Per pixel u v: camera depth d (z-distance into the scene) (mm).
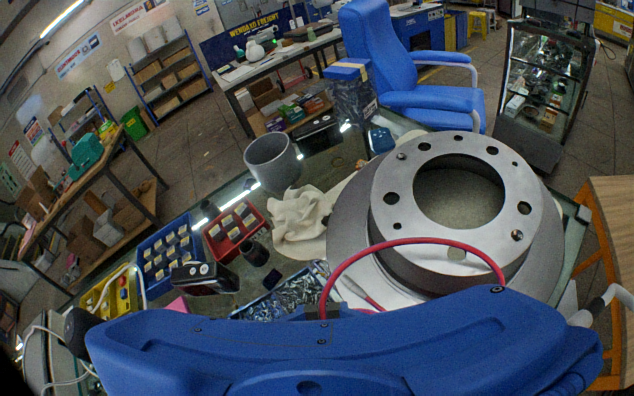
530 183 177
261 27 1959
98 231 1026
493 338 51
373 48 1064
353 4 964
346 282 198
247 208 315
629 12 2192
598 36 3228
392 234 177
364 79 380
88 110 2341
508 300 73
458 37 2990
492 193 269
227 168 1987
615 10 2420
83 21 1852
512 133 1291
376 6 1070
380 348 63
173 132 2989
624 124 1273
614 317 130
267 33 1739
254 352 59
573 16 691
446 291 156
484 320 67
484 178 291
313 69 3478
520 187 178
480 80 2324
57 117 1822
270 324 84
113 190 2148
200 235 302
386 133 393
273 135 373
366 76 382
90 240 986
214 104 3379
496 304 74
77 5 1556
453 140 245
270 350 62
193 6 3340
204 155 2251
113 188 2188
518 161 200
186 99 3664
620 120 1327
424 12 2236
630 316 98
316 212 294
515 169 194
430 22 2382
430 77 2558
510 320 58
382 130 403
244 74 1434
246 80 1467
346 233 253
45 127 1782
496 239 150
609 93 1668
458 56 1308
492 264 129
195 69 3603
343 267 140
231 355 54
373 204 204
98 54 2371
